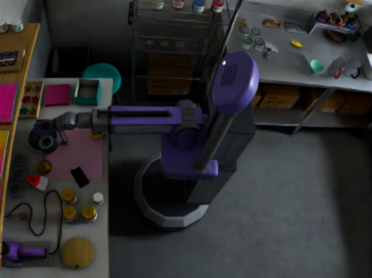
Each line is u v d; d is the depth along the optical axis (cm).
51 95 161.7
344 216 286.1
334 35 250.5
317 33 245.8
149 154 261.9
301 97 298.9
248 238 254.2
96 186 151.4
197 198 217.6
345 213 287.7
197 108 146.1
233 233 252.8
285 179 285.7
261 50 219.2
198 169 151.9
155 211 218.9
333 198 290.9
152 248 231.6
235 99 87.7
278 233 262.6
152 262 227.3
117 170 249.0
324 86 223.1
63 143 129.2
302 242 264.6
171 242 237.2
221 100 89.7
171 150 153.1
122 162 252.9
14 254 118.1
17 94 111.7
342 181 301.7
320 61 231.6
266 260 250.2
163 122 137.5
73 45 235.2
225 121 111.7
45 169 142.0
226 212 258.6
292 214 273.2
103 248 140.4
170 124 138.8
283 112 288.3
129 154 257.2
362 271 267.4
